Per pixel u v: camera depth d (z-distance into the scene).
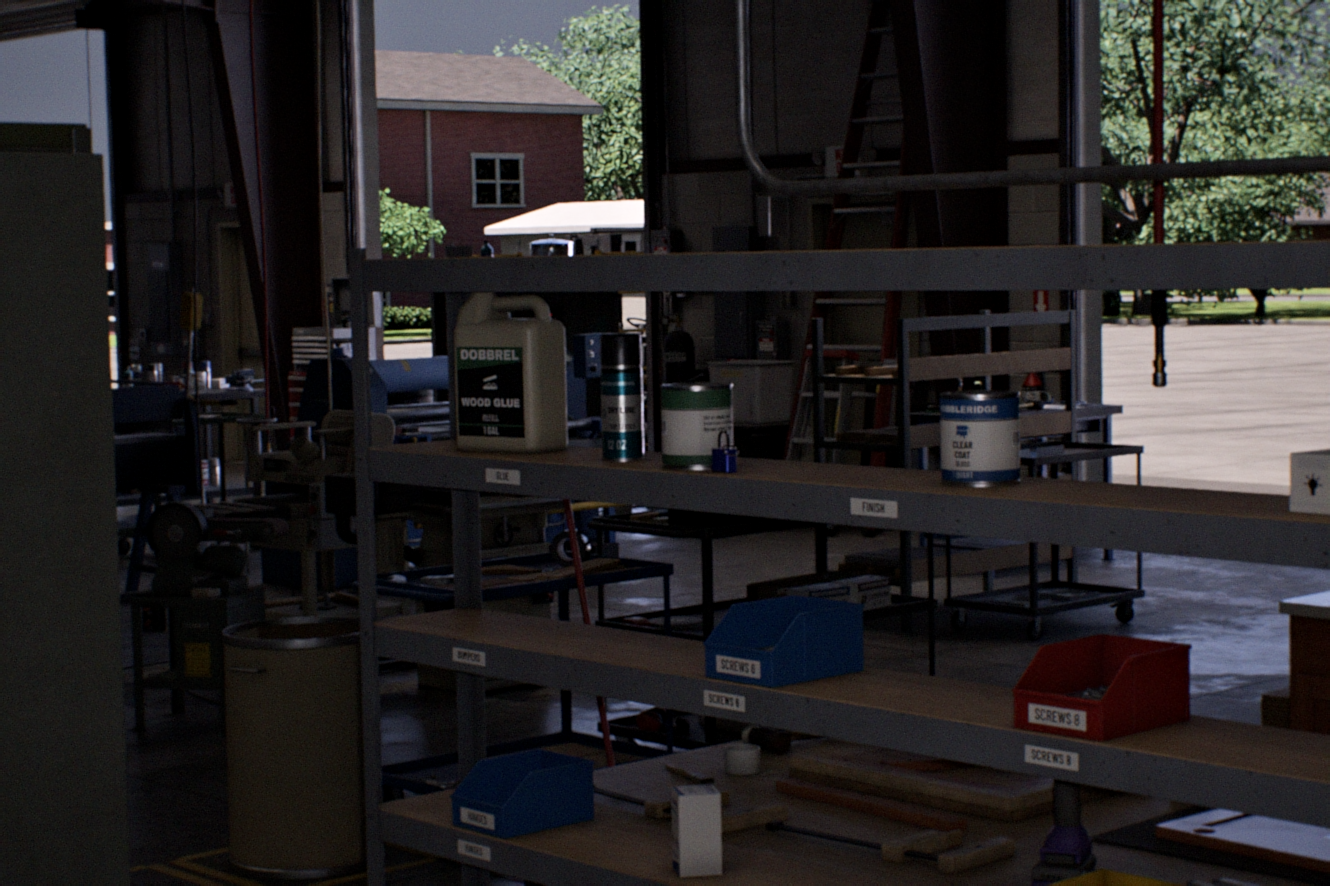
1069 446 12.259
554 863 3.902
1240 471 19.662
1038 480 3.388
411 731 9.625
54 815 2.408
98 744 2.437
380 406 13.976
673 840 3.781
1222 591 12.994
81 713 2.423
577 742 8.696
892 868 3.846
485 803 4.034
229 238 22.496
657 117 18.001
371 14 20.905
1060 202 15.349
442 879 7.336
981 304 15.698
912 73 15.144
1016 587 12.184
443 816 4.177
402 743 9.392
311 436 14.100
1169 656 3.189
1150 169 3.103
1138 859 3.872
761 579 13.831
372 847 4.262
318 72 12.338
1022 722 3.188
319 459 10.803
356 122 20.849
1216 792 2.962
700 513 8.497
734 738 8.538
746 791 4.412
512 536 10.453
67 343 2.395
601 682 3.788
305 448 10.929
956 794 4.218
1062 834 3.683
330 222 21.173
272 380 21.148
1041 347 15.560
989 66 15.651
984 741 3.226
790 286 3.432
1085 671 3.295
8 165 2.346
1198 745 3.065
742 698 3.558
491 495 10.544
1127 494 3.176
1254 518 2.897
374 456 4.186
